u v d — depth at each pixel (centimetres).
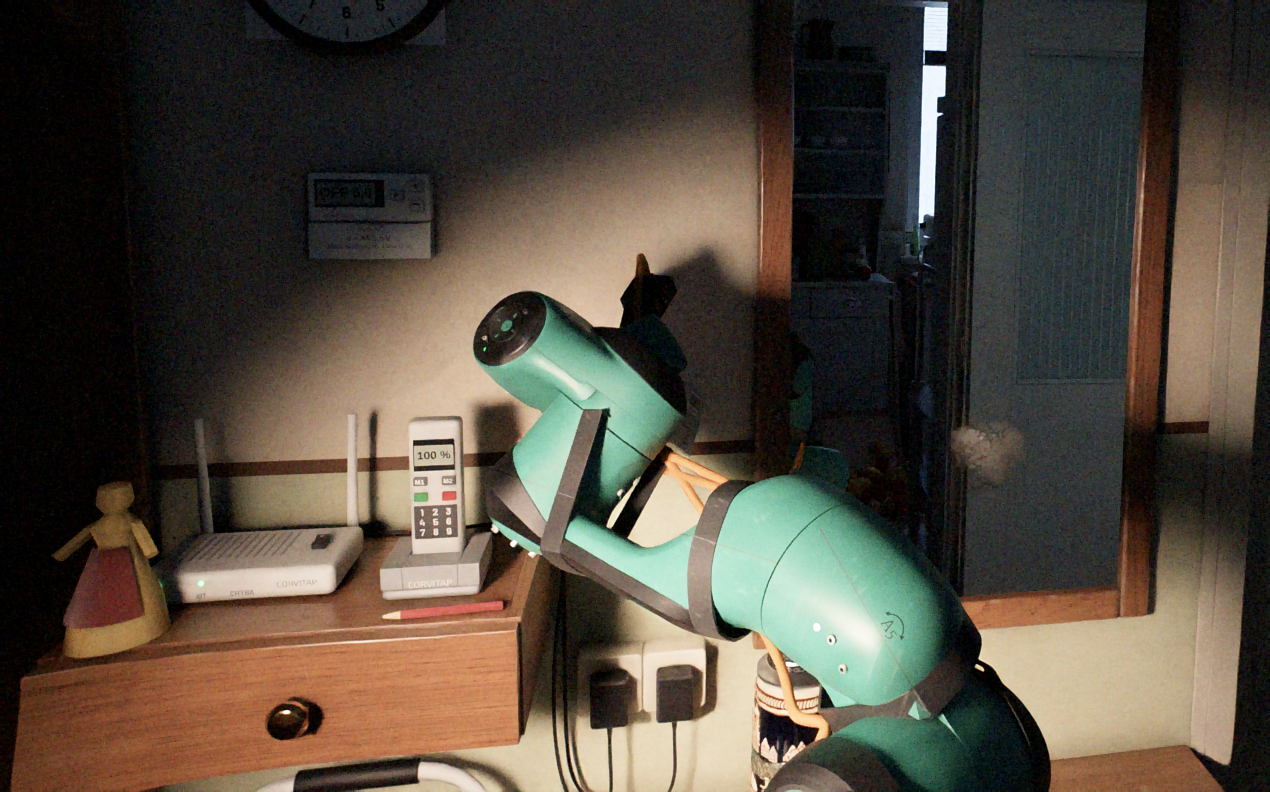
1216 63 131.9
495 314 85.9
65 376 105.0
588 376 83.9
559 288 117.5
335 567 100.3
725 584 70.1
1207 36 131.2
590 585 122.5
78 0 96.5
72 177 102.9
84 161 103.0
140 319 106.8
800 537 68.2
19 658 107.5
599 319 118.9
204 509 106.9
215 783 116.0
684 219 119.6
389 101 111.3
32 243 103.0
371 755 94.0
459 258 114.8
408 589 100.0
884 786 58.3
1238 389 137.9
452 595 100.9
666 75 117.2
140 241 107.7
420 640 93.8
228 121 108.1
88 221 103.7
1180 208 133.3
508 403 117.9
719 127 119.2
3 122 101.3
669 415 85.7
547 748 123.8
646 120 117.4
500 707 96.1
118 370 105.9
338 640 92.6
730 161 120.0
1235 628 142.4
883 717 64.6
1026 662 136.4
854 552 66.8
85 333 104.9
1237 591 141.7
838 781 57.9
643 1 115.8
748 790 130.0
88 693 88.4
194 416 110.8
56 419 105.3
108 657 89.4
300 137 109.8
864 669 63.5
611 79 116.0
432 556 102.2
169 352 109.6
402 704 94.1
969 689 68.2
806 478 73.4
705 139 119.0
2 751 108.5
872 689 63.7
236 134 108.4
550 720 123.4
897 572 65.9
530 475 81.6
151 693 89.4
